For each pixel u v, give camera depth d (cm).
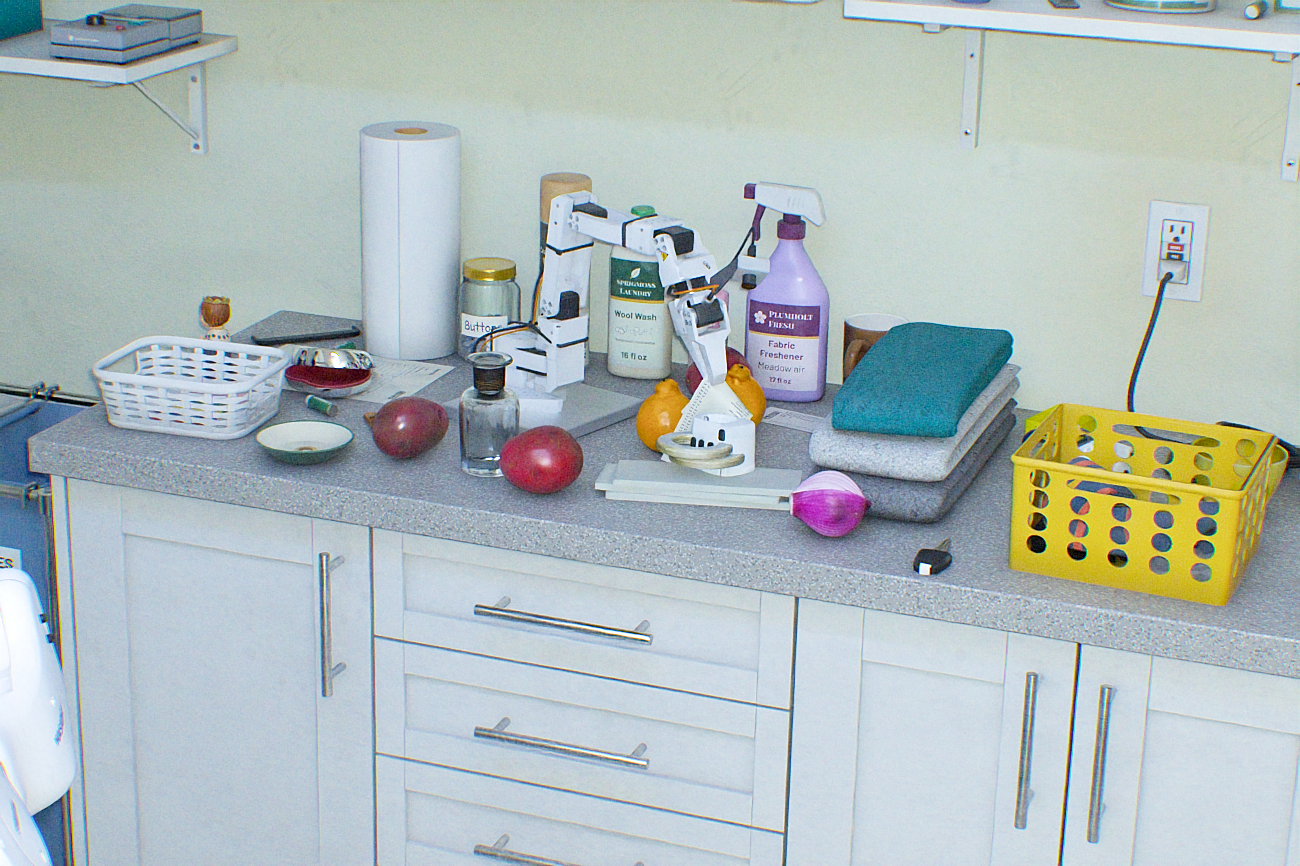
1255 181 274.5
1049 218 284.2
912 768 249.6
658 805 260.9
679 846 262.4
